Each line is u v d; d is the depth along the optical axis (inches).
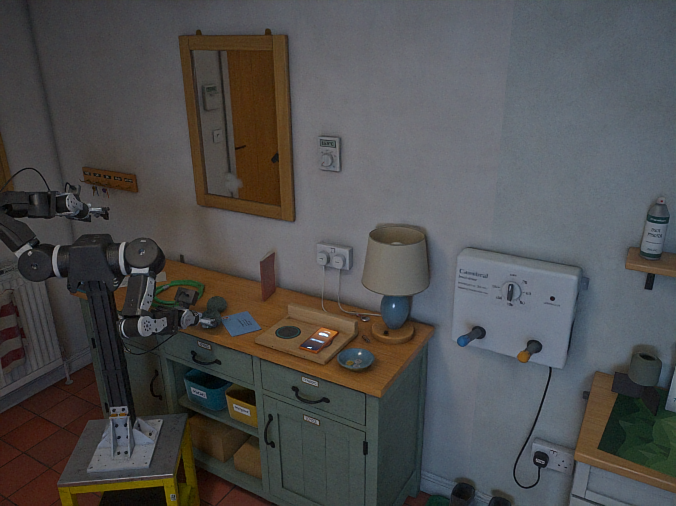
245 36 79.76
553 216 67.18
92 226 115.20
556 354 68.83
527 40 62.27
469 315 73.19
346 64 74.34
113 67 96.78
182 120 92.67
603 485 57.66
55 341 114.86
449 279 77.16
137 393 95.40
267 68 80.29
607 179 62.81
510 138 66.72
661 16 55.41
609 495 57.69
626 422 61.04
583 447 57.55
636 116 59.35
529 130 65.32
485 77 65.86
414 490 89.98
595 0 57.78
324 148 79.41
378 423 69.14
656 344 66.03
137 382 94.26
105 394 100.36
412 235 76.21
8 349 102.23
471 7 64.09
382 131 74.91
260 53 80.06
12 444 103.19
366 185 78.92
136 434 74.68
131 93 96.64
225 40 81.75
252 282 94.81
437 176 73.04
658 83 57.38
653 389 62.36
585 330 69.81
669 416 61.94
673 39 55.54
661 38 56.00
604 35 58.39
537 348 68.80
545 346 69.22
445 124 70.19
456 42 66.22
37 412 111.96
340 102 76.67
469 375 80.67
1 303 99.05
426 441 88.85
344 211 82.28
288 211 86.32
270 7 77.31
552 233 67.92
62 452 101.11
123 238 111.26
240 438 93.86
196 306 86.54
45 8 100.60
